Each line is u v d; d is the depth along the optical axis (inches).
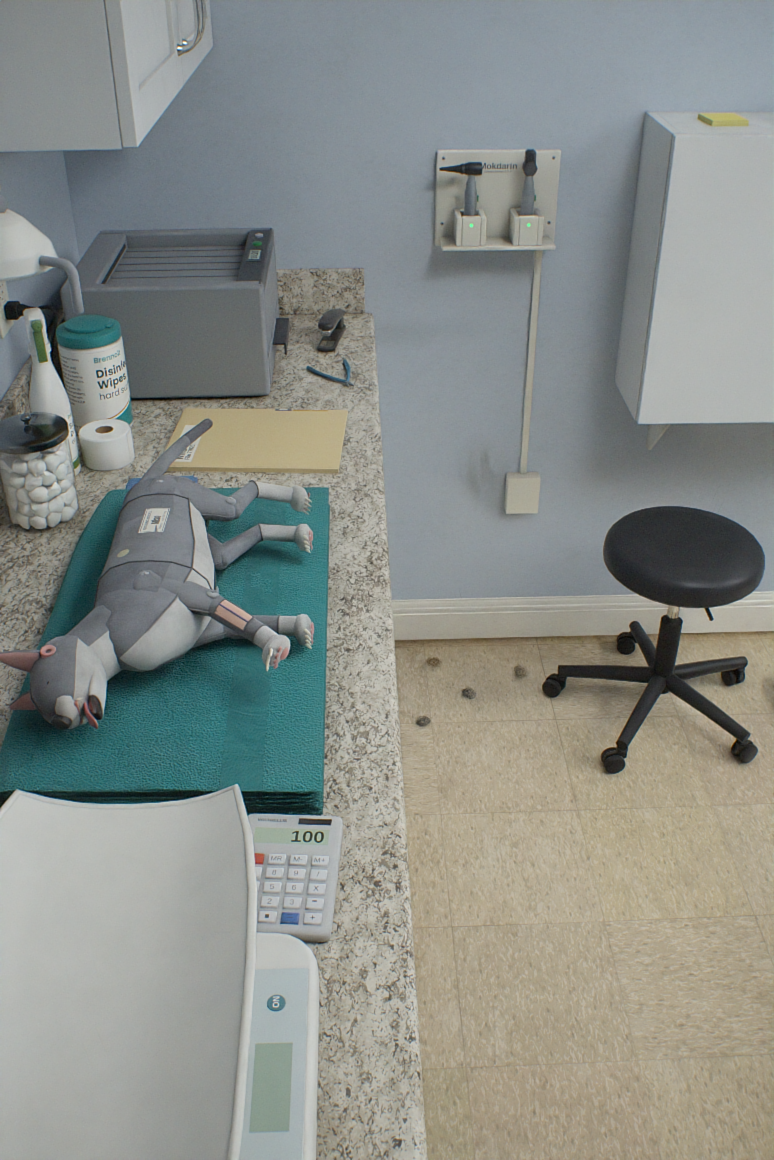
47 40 49.93
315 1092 33.23
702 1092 72.47
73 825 40.48
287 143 87.30
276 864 41.97
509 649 113.68
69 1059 33.09
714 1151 69.04
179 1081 31.84
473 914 85.10
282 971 36.50
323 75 84.54
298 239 91.66
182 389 78.87
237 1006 32.69
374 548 62.49
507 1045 75.54
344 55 83.79
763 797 95.63
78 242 91.04
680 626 99.03
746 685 108.68
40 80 50.88
